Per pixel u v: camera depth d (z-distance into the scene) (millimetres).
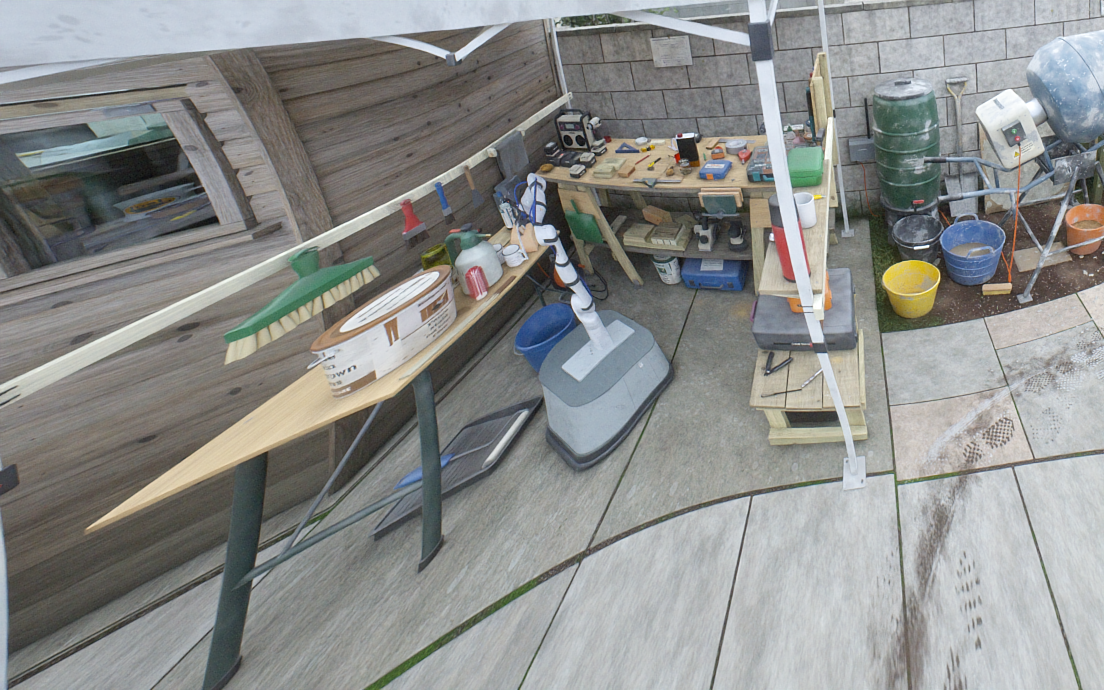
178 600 1425
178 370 1387
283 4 864
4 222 1287
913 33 3246
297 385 1213
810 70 3243
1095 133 2239
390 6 879
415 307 1166
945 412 1454
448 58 912
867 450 1297
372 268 1268
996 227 2646
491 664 1111
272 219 1330
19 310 1323
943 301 2356
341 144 1380
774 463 1266
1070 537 1088
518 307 1953
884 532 1101
